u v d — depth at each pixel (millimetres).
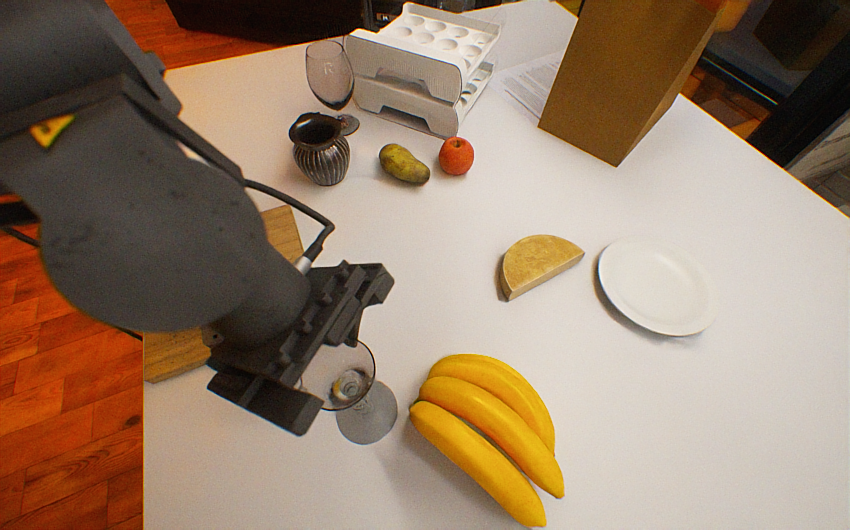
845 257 562
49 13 129
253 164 664
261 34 2538
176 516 377
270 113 746
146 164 104
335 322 204
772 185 646
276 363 190
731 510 384
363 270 228
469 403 357
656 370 464
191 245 115
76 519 1090
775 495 392
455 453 334
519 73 834
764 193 635
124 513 1099
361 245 567
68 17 132
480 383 390
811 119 749
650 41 511
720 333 492
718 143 706
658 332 473
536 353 475
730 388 453
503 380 384
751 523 378
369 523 375
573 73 612
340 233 579
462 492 391
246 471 400
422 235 578
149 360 447
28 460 1173
